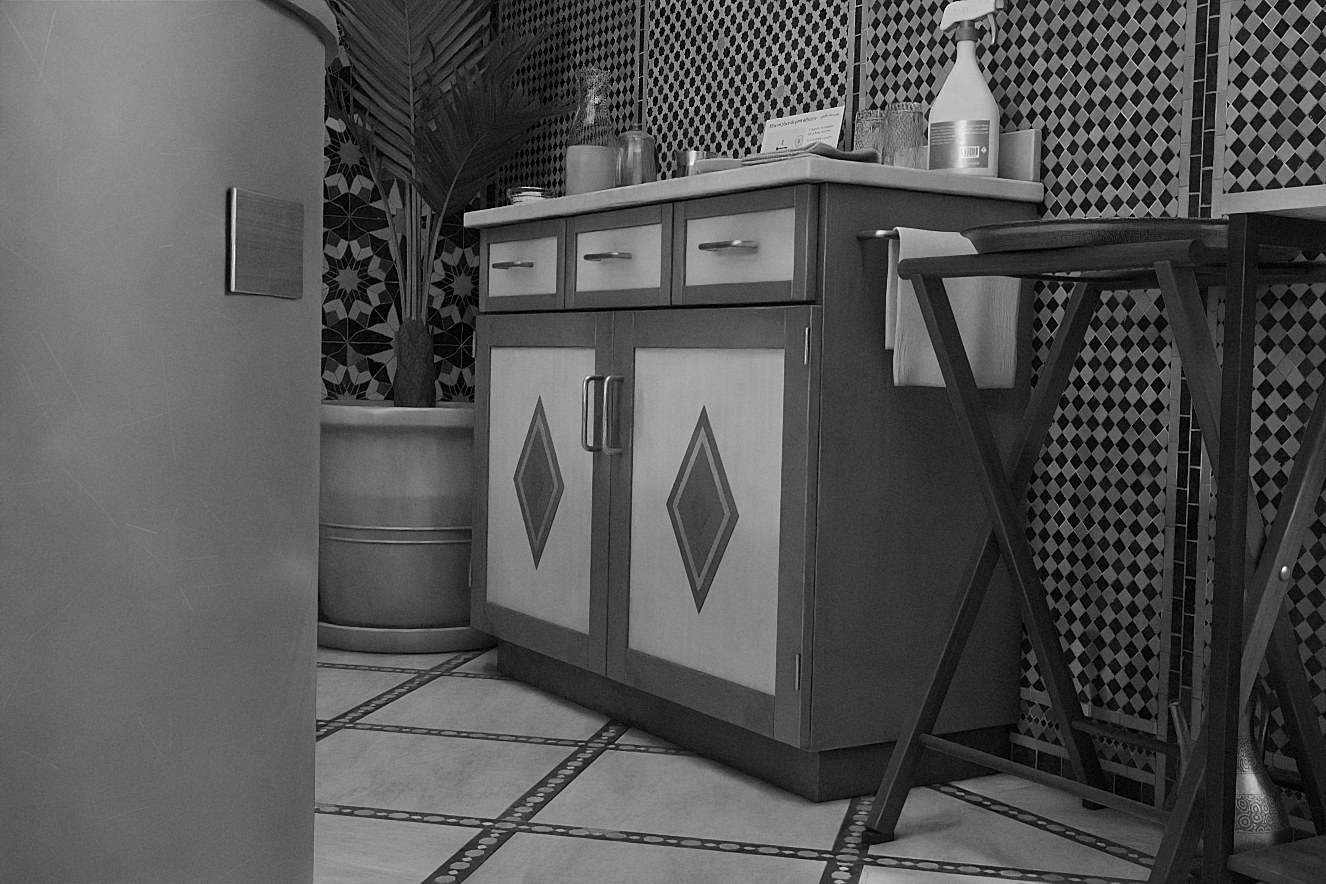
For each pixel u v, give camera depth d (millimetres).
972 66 2306
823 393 2135
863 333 2167
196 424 584
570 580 2712
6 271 517
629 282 2537
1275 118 1986
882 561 2208
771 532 2207
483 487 2994
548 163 3660
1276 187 1985
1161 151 2139
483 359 2991
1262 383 2003
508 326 2899
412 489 3186
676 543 2419
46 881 539
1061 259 1765
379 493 3184
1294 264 1893
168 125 565
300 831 684
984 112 2289
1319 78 1933
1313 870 1535
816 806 2178
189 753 589
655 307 2499
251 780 627
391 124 3317
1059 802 2230
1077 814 2172
